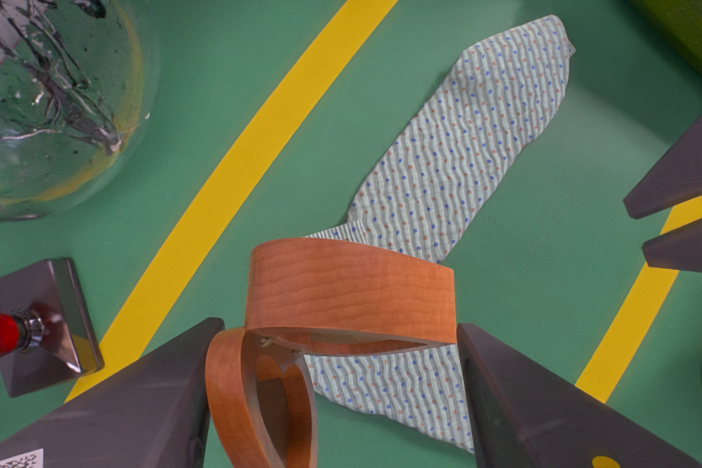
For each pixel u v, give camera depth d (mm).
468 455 238
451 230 242
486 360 85
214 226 246
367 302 83
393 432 239
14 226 245
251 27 255
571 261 247
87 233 245
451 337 95
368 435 239
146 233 245
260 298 83
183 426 67
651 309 245
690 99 255
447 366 236
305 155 249
